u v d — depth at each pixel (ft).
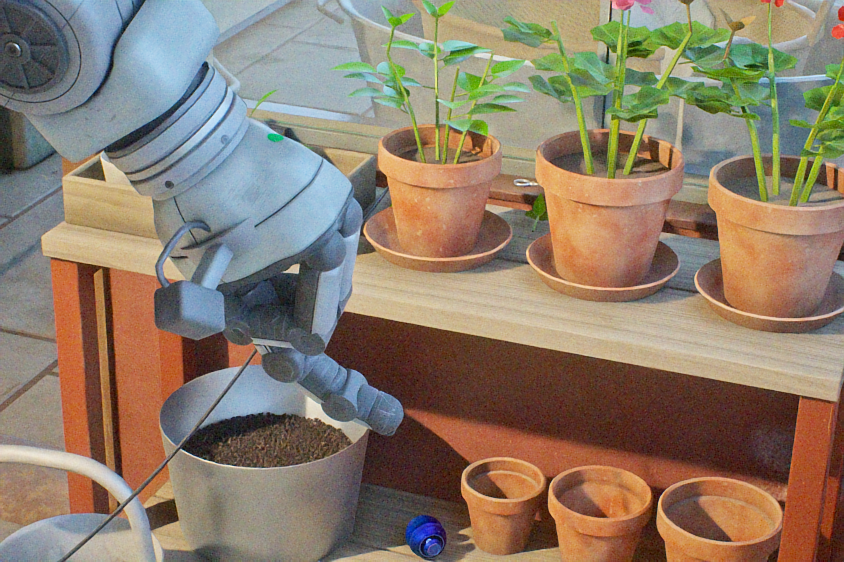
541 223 6.197
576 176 5.423
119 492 5.819
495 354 6.681
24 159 11.883
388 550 6.589
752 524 6.304
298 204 2.334
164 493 6.910
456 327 5.538
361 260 5.864
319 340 2.481
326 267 2.379
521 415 6.749
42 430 8.651
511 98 5.799
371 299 5.611
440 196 5.698
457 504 6.886
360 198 6.208
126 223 6.003
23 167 11.912
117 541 6.321
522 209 6.392
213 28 2.343
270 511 6.271
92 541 6.344
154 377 7.328
